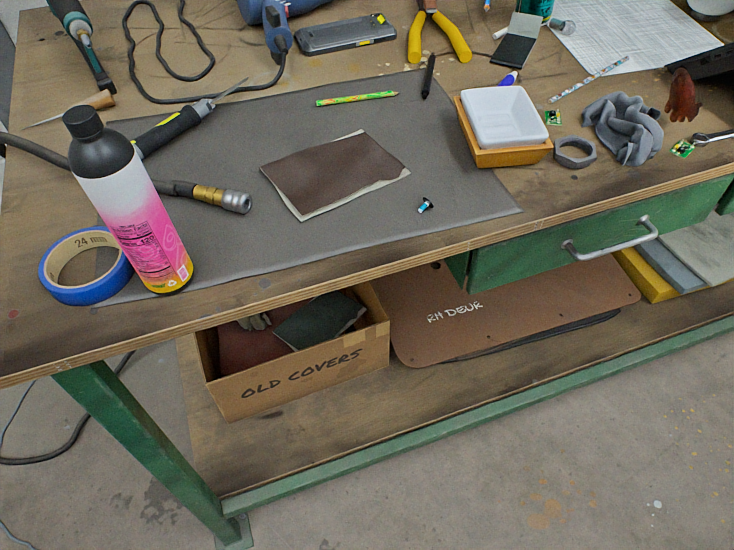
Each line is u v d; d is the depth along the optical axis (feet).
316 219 2.083
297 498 4.282
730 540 4.043
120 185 1.468
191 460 4.485
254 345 4.051
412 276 4.646
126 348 1.785
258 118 2.493
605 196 2.142
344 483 4.349
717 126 2.409
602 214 2.418
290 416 4.019
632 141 2.223
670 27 2.944
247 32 2.999
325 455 3.832
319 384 4.061
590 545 4.037
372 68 2.750
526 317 4.399
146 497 4.306
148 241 1.643
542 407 4.726
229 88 2.659
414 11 3.118
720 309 4.550
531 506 4.216
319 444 3.882
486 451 4.492
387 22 2.908
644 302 4.608
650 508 4.193
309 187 2.162
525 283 4.598
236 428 3.967
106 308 1.843
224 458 3.830
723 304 4.581
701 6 2.893
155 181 2.138
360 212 2.102
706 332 4.419
